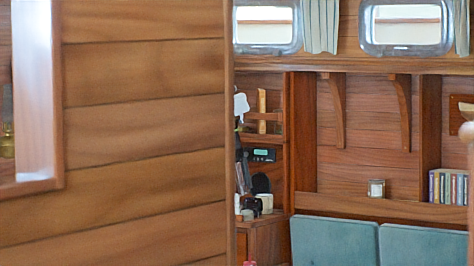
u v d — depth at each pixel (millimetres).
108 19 1812
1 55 5578
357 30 5679
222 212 2064
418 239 5461
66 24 1740
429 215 5487
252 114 5971
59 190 1743
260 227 5719
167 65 1928
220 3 2035
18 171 1765
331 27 5626
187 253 1991
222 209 2064
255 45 5985
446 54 5430
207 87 2015
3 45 5600
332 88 5872
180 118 1961
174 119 1948
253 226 5671
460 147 5606
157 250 1928
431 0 5427
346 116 5938
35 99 1734
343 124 5922
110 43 1817
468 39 5256
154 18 1898
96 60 1794
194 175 1998
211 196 2038
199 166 2008
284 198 5890
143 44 1878
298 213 5925
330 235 5726
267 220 5763
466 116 5545
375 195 5747
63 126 1744
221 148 2055
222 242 2068
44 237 1723
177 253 1970
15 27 1746
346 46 5719
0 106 5587
